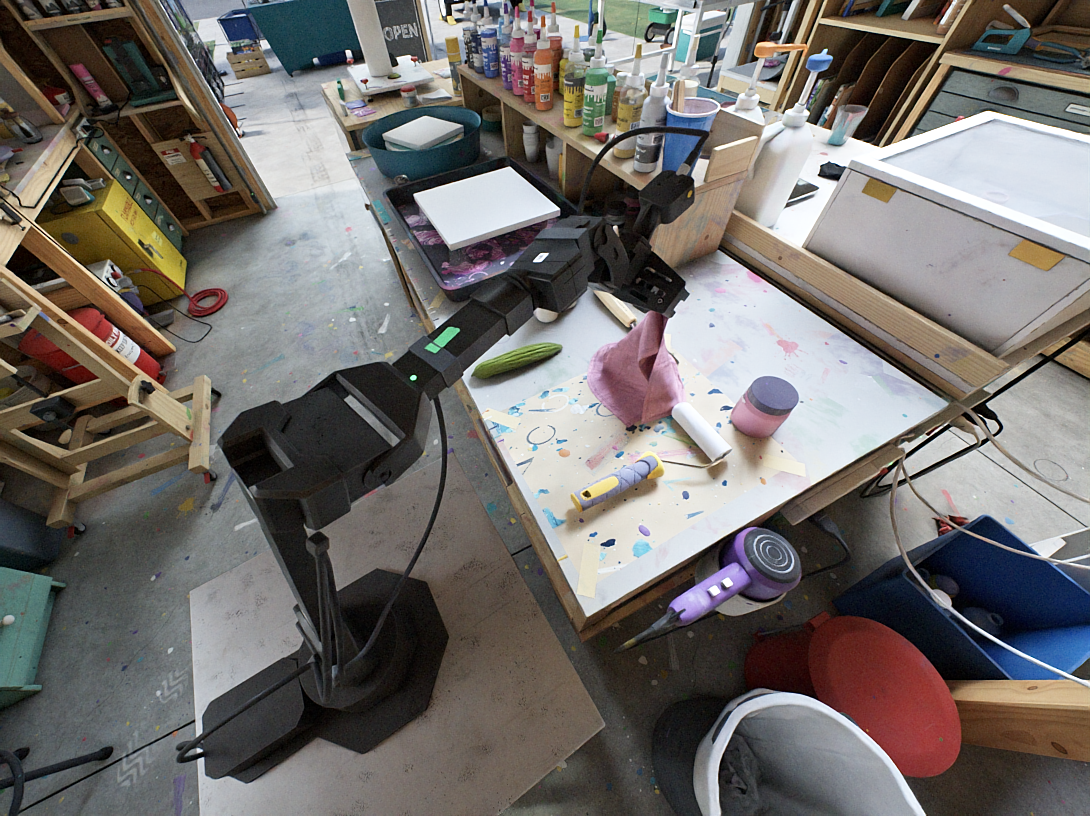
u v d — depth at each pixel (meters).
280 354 2.089
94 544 1.508
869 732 0.758
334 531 0.649
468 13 1.290
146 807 1.047
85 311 1.761
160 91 2.360
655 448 0.639
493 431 0.680
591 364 0.757
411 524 0.648
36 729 1.166
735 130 0.790
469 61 1.386
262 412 0.268
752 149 0.768
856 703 0.784
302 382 1.954
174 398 1.786
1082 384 1.648
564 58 1.101
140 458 1.739
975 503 1.382
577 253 0.334
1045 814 0.934
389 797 0.452
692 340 0.780
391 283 2.411
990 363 0.618
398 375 0.299
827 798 0.756
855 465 0.655
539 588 1.309
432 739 0.481
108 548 1.494
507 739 0.476
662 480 0.604
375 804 0.449
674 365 0.732
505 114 1.253
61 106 2.157
